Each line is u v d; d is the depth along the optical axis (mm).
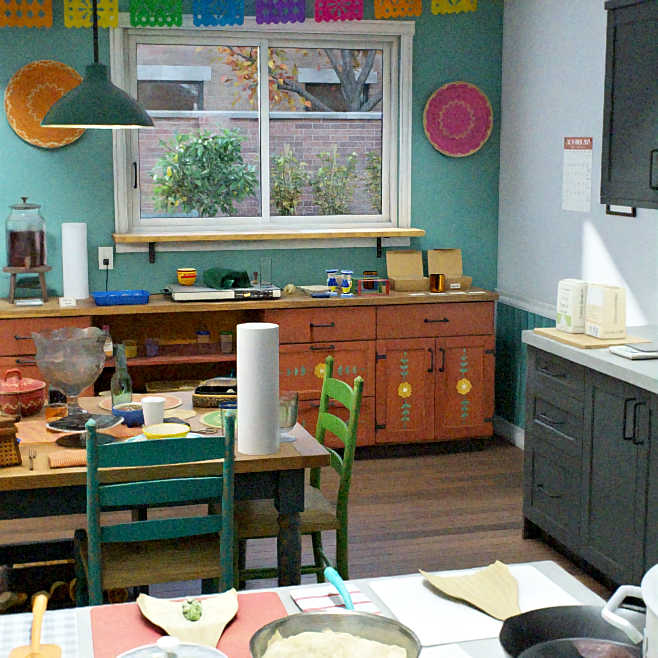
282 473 3544
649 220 5153
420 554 4839
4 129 5950
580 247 5782
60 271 6128
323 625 1628
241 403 3508
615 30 4730
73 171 6070
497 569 1993
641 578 4081
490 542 4986
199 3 5948
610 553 4302
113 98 3584
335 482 5862
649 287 5175
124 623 1800
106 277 6195
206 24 5980
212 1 5965
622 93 4698
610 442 4267
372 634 1615
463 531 5126
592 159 5630
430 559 4781
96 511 3290
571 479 4579
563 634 1719
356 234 6314
